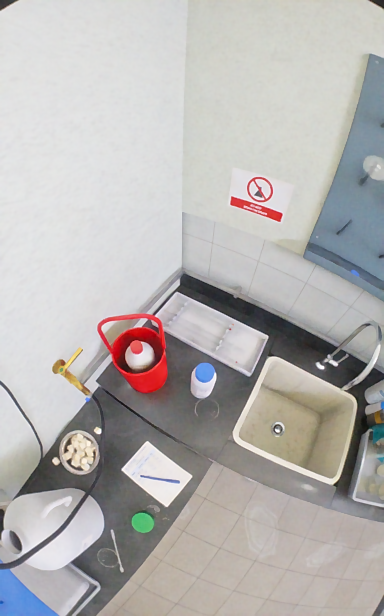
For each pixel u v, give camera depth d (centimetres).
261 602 60.7
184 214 78.0
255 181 54.7
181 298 102.8
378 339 45.1
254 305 91.3
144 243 67.9
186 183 67.0
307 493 53.4
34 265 36.2
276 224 61.8
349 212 44.3
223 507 113.0
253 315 96.1
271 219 61.4
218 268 90.0
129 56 21.7
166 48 25.0
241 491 120.0
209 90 37.7
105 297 63.2
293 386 92.1
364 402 72.9
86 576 32.8
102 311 64.8
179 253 93.5
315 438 88.7
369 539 78.7
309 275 68.0
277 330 94.1
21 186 25.2
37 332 44.0
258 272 80.1
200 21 19.4
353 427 67.0
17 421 45.0
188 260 96.0
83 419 71.7
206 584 74.4
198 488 121.5
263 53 23.5
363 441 60.2
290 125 36.9
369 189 36.5
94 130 30.3
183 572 80.8
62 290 46.5
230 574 79.5
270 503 113.2
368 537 80.2
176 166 59.8
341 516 98.6
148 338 73.5
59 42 10.6
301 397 94.9
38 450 56.9
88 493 45.0
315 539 90.4
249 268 81.1
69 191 34.8
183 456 66.8
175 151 55.0
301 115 33.3
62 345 54.0
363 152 30.8
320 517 101.4
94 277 54.9
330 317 74.4
